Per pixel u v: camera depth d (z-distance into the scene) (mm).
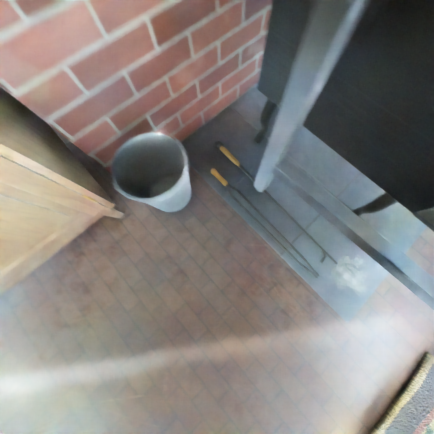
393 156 436
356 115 435
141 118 583
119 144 596
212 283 651
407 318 620
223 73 685
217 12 510
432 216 486
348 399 564
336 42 235
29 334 612
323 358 592
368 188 734
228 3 513
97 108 474
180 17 456
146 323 619
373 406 559
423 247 680
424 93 327
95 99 456
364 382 575
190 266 666
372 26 318
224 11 521
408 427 535
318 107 492
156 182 738
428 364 575
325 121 504
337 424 549
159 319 622
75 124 465
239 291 644
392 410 548
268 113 637
